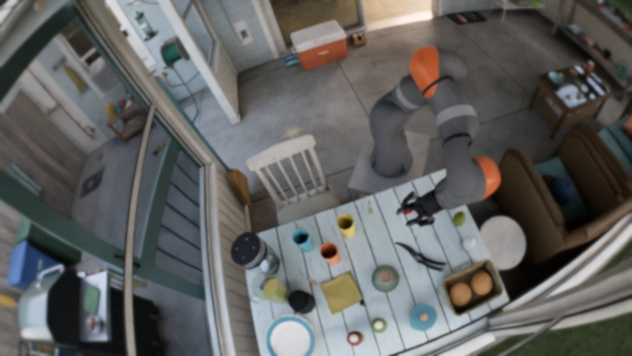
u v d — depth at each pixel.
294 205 1.670
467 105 0.741
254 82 3.304
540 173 1.518
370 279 1.143
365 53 3.145
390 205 1.299
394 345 0.974
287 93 3.034
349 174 2.316
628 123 1.354
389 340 0.990
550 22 2.975
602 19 1.702
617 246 0.915
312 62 3.111
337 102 2.784
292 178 2.420
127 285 0.776
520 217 1.467
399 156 1.389
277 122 2.821
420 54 0.790
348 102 2.752
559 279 0.982
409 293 1.073
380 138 1.252
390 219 1.263
